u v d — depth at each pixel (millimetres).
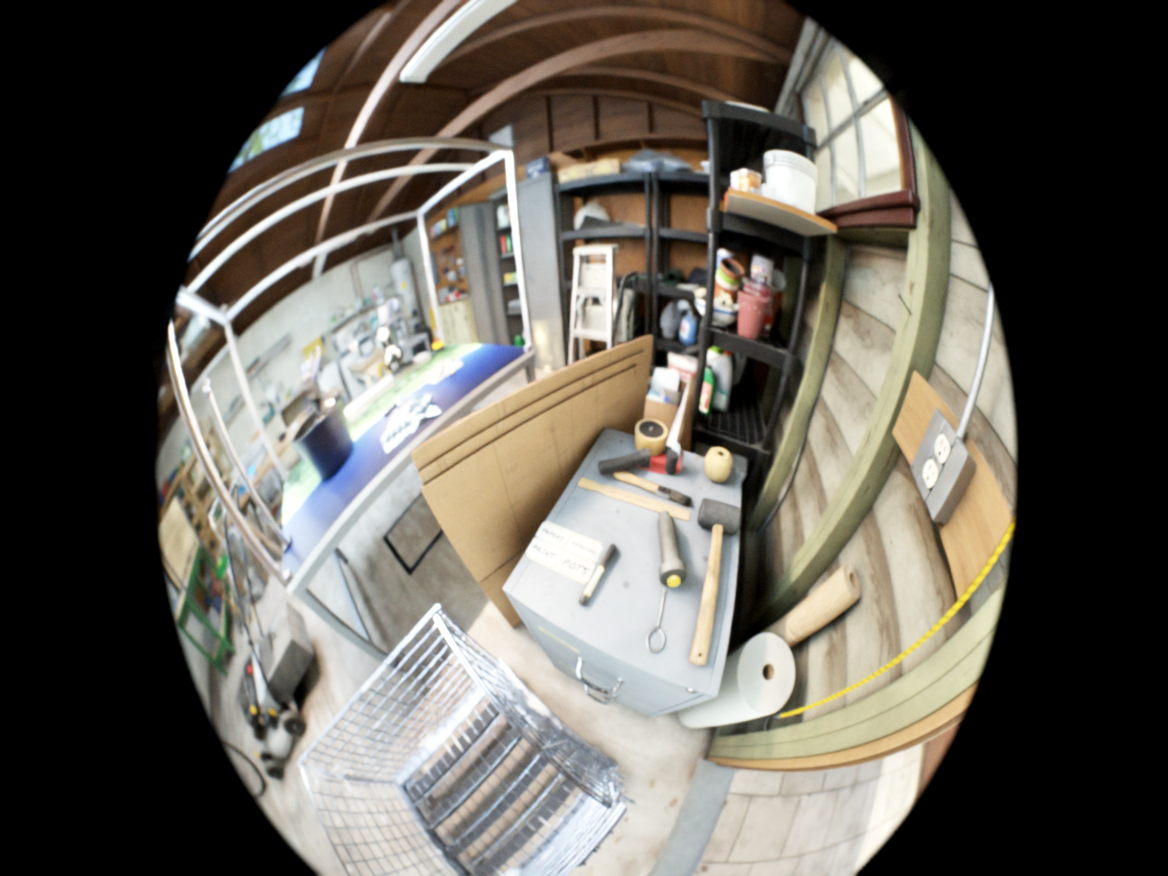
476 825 372
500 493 660
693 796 495
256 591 702
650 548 534
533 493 753
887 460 274
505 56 610
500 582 837
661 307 2419
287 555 444
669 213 1816
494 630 1062
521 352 1364
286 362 1915
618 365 770
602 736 736
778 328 1143
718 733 640
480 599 1171
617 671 451
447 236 2989
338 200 1228
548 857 251
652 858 328
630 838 412
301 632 632
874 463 302
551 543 559
